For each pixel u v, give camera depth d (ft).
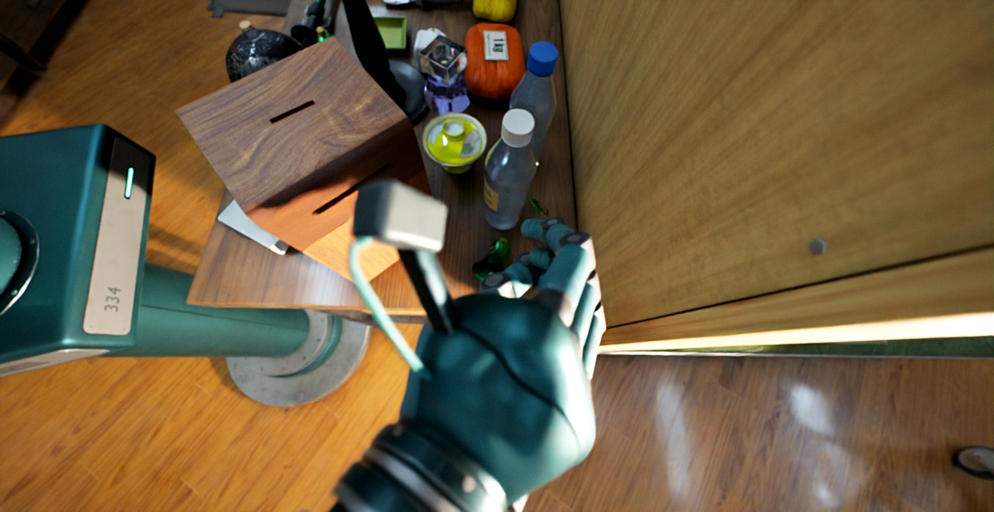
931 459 3.632
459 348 0.358
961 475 3.596
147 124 4.405
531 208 1.646
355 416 3.374
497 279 0.696
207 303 1.378
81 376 3.322
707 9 0.731
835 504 3.408
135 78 4.654
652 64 0.966
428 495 0.293
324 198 0.851
